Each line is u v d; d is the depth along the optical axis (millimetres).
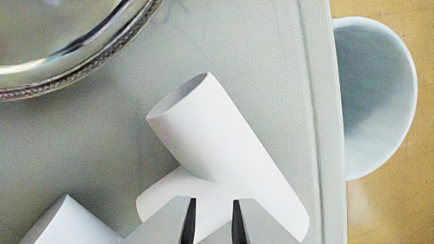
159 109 150
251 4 183
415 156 1164
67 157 185
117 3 141
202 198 133
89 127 183
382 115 679
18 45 136
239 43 187
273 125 204
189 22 179
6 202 184
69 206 159
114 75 179
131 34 141
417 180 1198
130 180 196
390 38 561
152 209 136
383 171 1147
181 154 131
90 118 182
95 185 192
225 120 129
